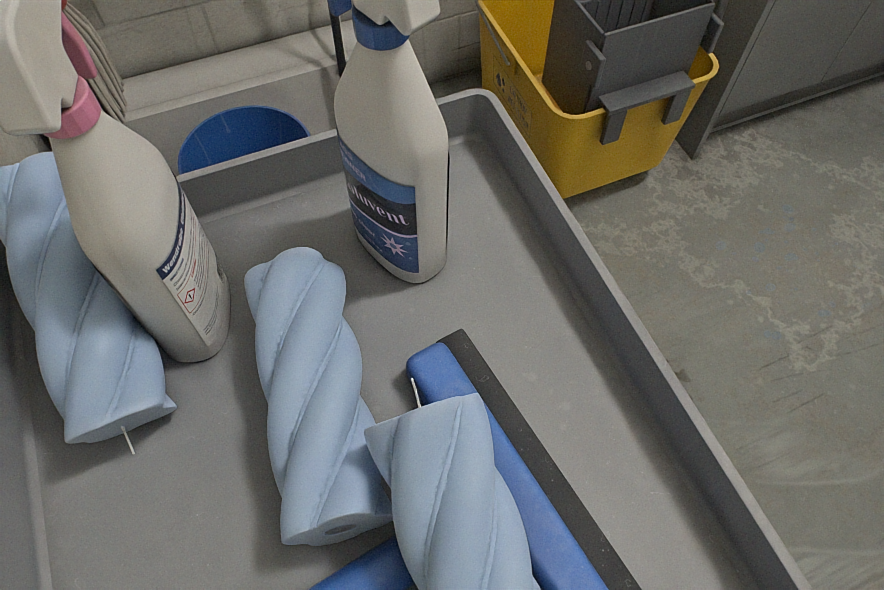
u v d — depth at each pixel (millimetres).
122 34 1424
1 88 302
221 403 519
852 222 1672
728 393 1439
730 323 1525
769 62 1538
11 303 559
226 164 571
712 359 1479
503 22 1616
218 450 500
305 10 1551
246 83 1498
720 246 1631
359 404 475
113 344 457
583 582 430
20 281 466
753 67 1529
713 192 1714
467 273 581
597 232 1647
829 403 1430
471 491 379
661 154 1596
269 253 589
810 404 1429
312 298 486
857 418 1414
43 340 453
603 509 482
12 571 423
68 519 474
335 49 1440
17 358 534
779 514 1313
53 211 475
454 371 502
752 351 1490
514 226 607
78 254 466
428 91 426
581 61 1279
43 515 475
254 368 534
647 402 518
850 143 1804
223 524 474
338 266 530
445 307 564
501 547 382
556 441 507
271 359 476
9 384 509
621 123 1356
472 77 1914
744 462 1364
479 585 372
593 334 553
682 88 1345
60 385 458
